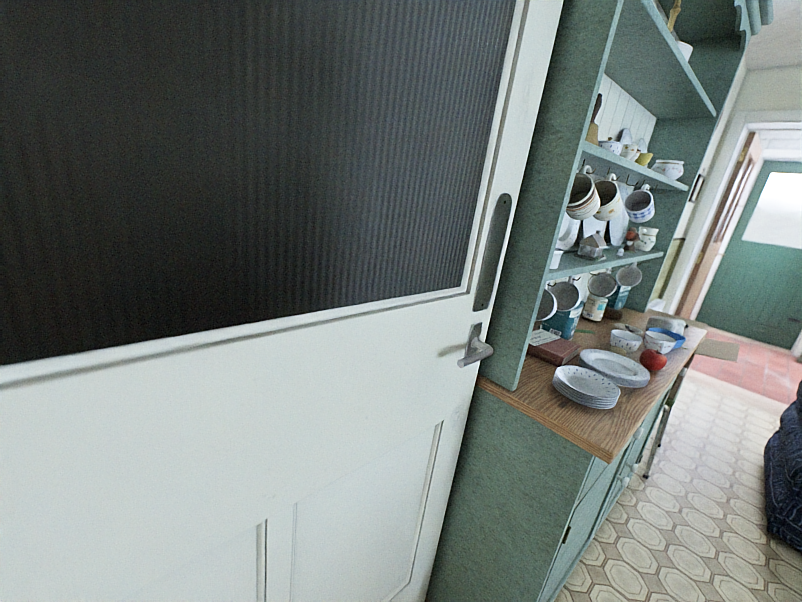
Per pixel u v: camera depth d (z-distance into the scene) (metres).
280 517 0.570
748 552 1.504
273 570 0.601
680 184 1.348
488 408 0.898
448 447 0.900
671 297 3.006
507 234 0.757
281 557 0.604
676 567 1.400
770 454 1.922
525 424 0.825
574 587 1.278
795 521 1.505
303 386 0.513
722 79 1.346
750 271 4.229
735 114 2.585
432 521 0.984
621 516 1.598
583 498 0.820
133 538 0.414
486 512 0.947
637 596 1.276
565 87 0.669
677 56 0.892
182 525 0.453
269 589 0.610
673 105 1.288
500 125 0.636
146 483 0.403
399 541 0.916
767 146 3.891
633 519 1.591
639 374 0.934
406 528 0.919
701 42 1.375
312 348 0.502
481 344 0.778
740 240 4.253
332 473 0.622
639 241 1.474
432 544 1.039
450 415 0.851
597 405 0.784
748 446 2.223
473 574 1.012
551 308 0.922
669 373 1.049
